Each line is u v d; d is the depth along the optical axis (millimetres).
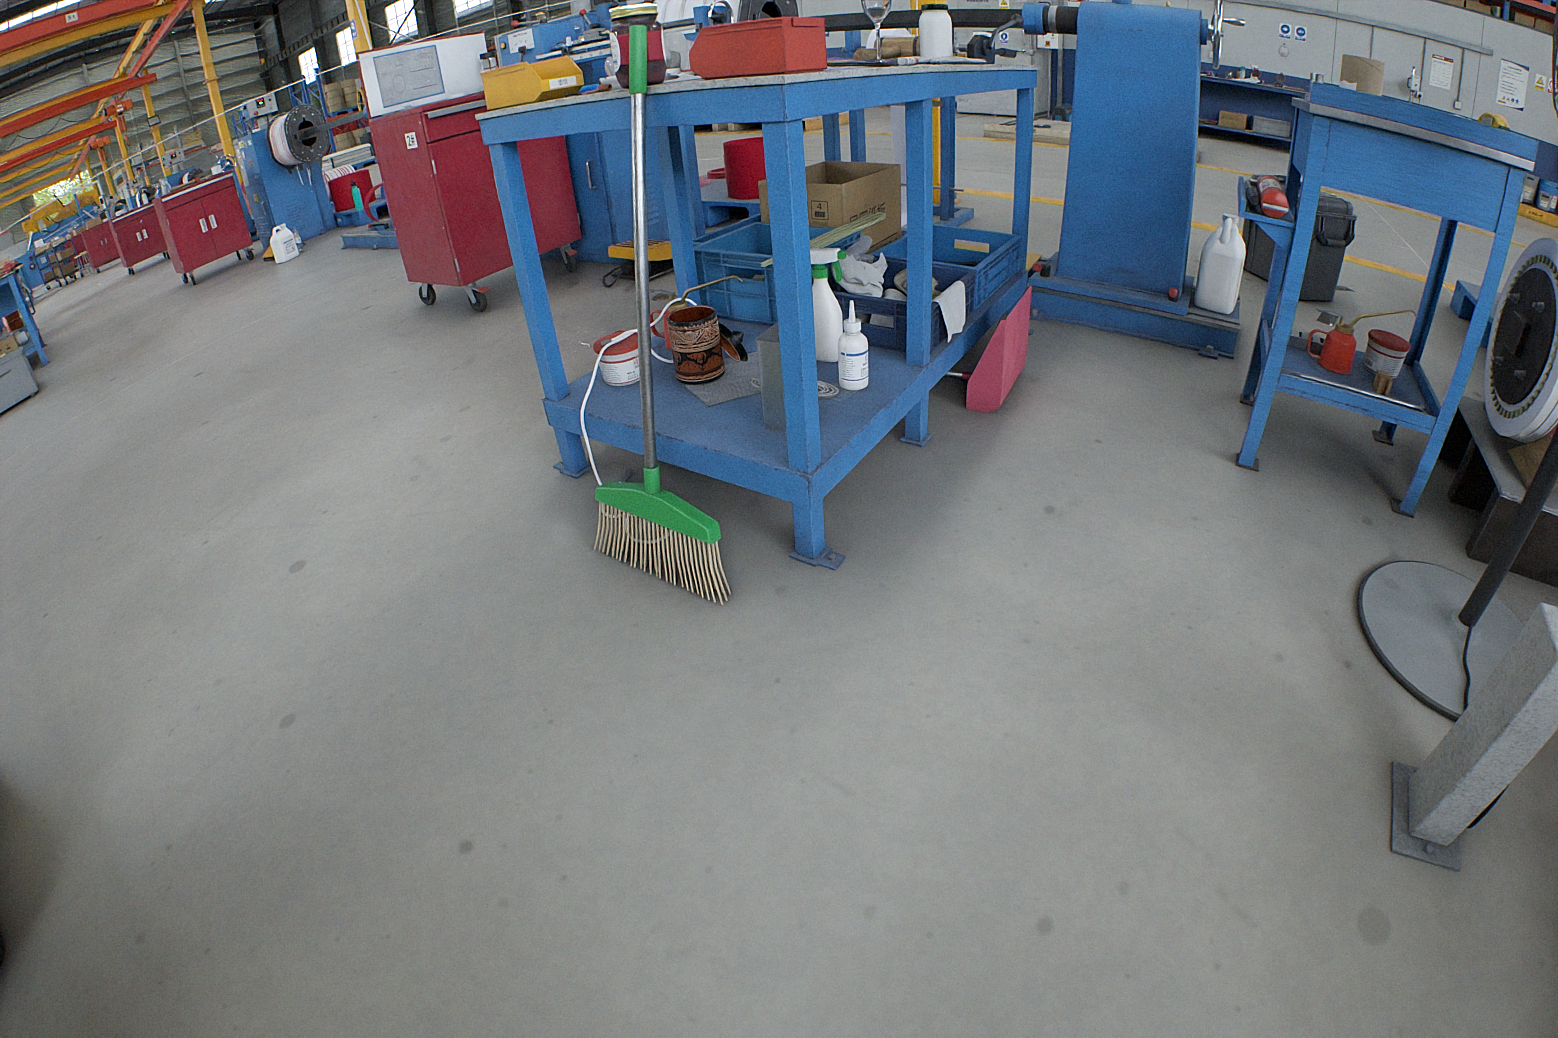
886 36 1713
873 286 1615
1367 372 1296
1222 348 1860
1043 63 8157
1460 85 5320
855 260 1544
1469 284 2154
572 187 2827
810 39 807
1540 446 905
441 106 2186
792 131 845
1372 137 903
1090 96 1764
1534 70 4552
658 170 3008
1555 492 918
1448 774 603
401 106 2428
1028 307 1698
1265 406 1290
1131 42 1612
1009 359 1610
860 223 1760
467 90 2653
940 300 1433
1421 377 1223
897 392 1358
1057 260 2090
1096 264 2019
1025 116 1687
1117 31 1617
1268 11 6411
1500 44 4699
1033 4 1748
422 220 2469
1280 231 1112
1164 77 1613
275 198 5015
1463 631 850
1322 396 1204
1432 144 836
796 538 1240
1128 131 1755
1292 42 6450
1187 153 1688
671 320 1431
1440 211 884
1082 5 1651
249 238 5064
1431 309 1222
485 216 2517
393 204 2533
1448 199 863
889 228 2002
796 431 1106
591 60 2137
